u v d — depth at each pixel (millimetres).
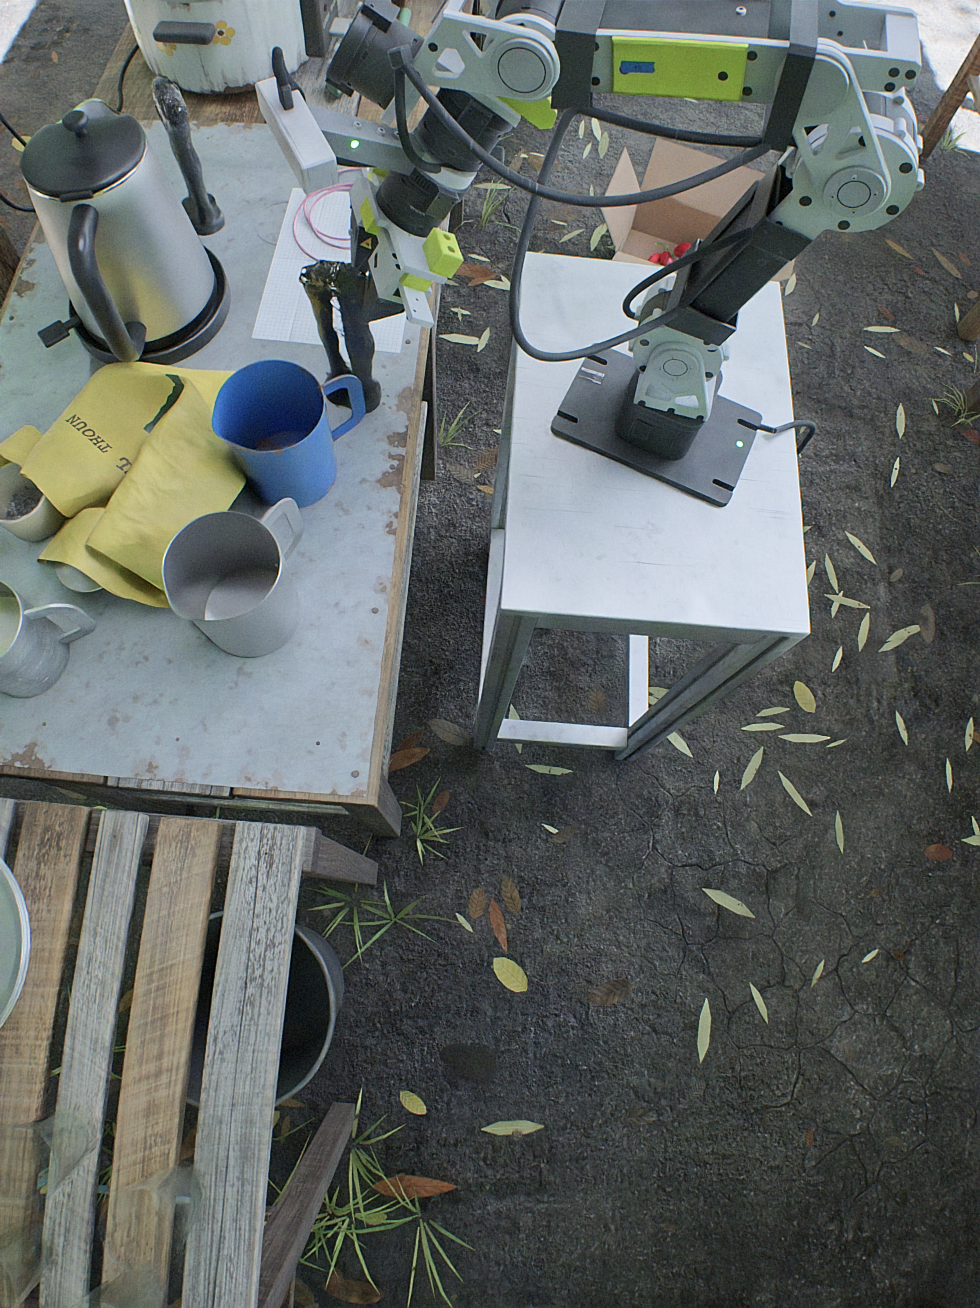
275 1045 614
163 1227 562
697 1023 1406
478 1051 1367
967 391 1892
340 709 732
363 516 795
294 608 726
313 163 482
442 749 1531
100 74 2069
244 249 893
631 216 1850
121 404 763
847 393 1873
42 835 649
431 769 1517
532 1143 1324
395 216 601
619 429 826
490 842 1482
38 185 636
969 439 1859
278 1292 664
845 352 1913
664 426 785
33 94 2033
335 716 729
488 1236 1270
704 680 1001
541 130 2086
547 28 451
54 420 806
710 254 577
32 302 853
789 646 831
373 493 804
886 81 427
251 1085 602
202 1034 1211
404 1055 1356
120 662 730
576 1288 1250
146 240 710
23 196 1902
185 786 701
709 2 452
